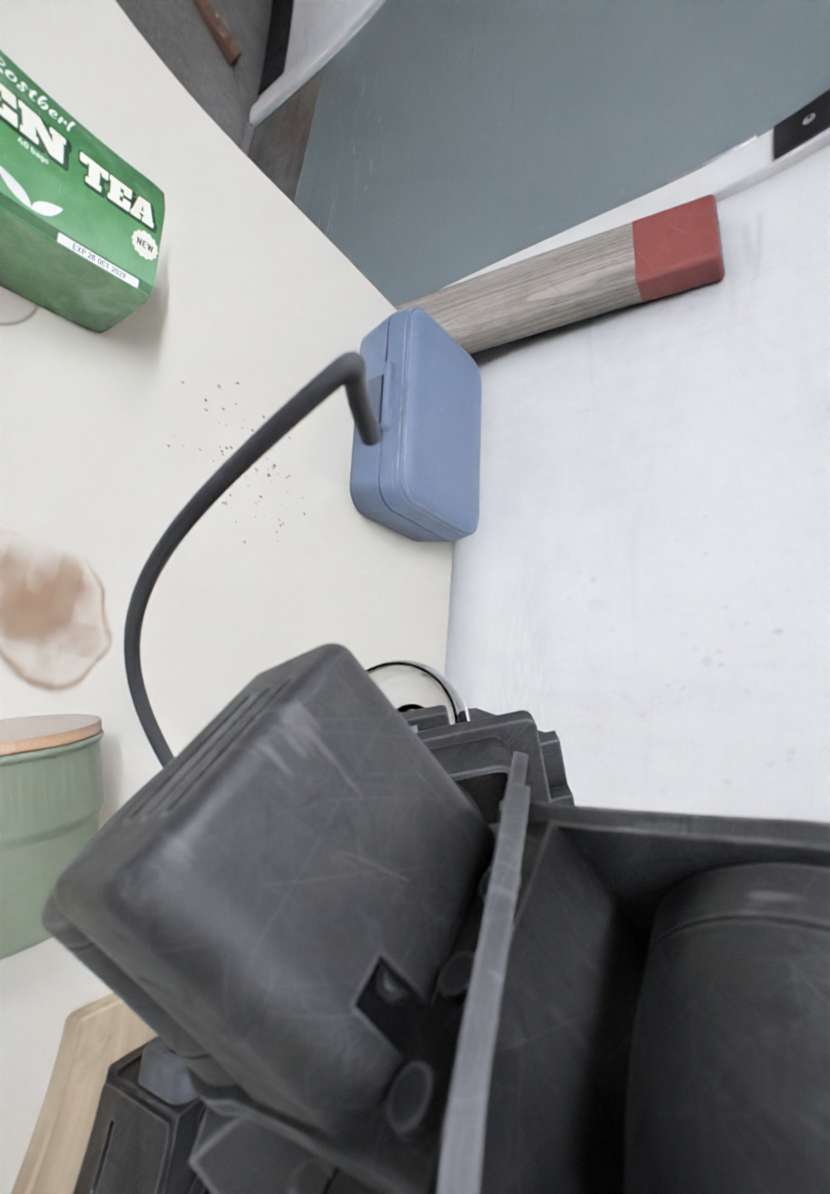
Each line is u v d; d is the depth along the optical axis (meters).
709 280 0.644
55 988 0.333
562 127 0.875
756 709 0.504
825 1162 0.069
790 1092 0.073
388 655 0.602
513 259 0.826
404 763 0.110
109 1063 0.338
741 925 0.088
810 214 0.611
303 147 1.366
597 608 0.612
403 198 1.058
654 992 0.094
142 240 0.361
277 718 0.096
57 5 0.419
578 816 0.117
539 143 0.894
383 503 0.558
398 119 1.159
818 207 0.609
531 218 0.852
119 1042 0.342
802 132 0.627
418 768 0.112
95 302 0.366
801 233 0.610
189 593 0.432
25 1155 0.325
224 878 0.082
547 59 0.945
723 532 0.565
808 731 0.477
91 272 0.341
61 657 0.357
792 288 0.597
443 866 0.108
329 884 0.092
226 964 0.080
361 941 0.092
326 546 0.550
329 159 1.273
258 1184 0.112
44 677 0.348
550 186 0.850
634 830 0.109
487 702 0.651
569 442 0.695
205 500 0.127
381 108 1.213
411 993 0.097
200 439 0.456
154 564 0.143
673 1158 0.076
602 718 0.576
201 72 1.478
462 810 0.117
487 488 0.743
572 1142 0.094
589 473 0.667
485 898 0.106
